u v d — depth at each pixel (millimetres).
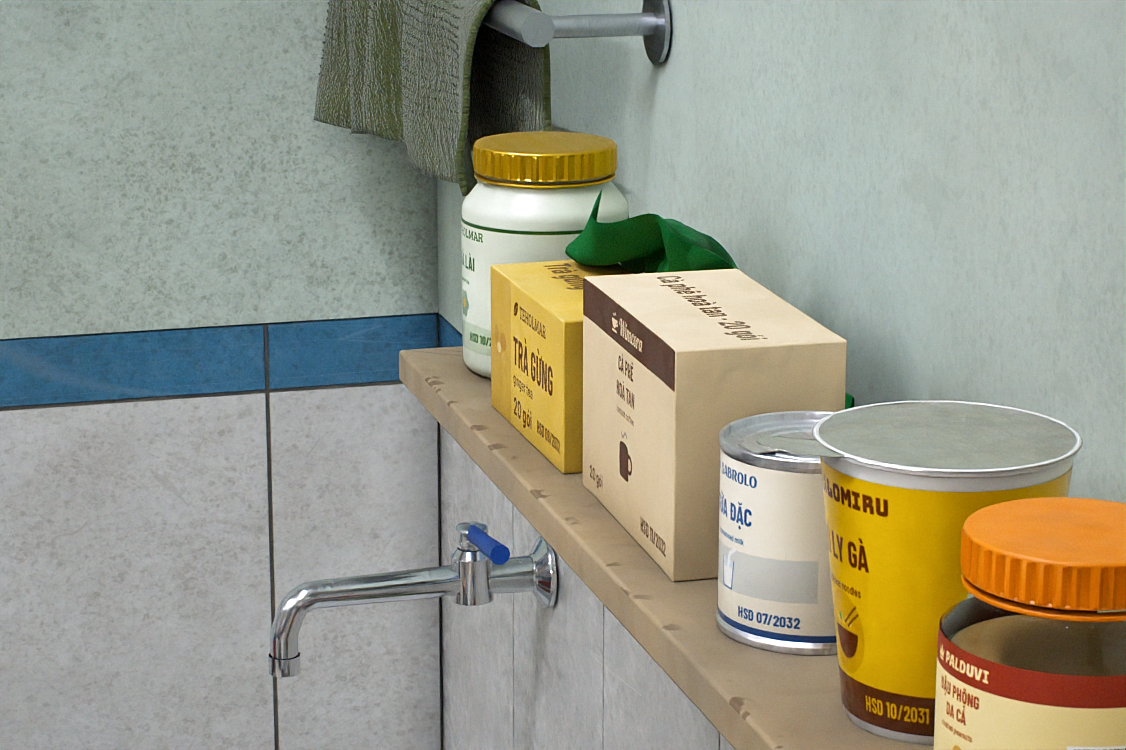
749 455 1046
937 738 875
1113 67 1116
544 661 2077
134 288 2274
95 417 2290
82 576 2320
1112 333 1132
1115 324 1129
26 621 2316
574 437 1292
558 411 1295
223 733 2388
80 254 2255
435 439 2377
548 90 1748
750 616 1061
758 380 1127
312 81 2273
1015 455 942
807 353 1129
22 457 2281
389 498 2379
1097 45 1128
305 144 2284
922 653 952
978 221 1254
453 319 2298
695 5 1628
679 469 1127
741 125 1562
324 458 2354
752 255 1558
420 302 2344
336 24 2160
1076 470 1173
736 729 1002
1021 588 836
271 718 2397
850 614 967
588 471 1266
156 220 2265
